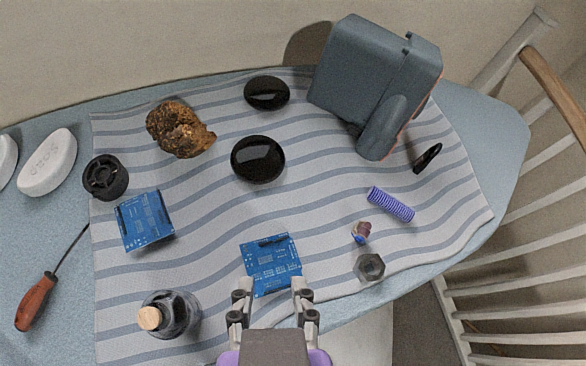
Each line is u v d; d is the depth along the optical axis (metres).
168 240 0.252
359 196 0.322
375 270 0.278
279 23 0.384
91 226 0.236
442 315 1.141
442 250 0.313
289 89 0.356
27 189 0.206
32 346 0.163
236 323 0.160
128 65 0.342
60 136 0.238
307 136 0.346
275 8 0.356
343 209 0.310
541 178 1.272
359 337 0.418
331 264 0.278
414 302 1.147
